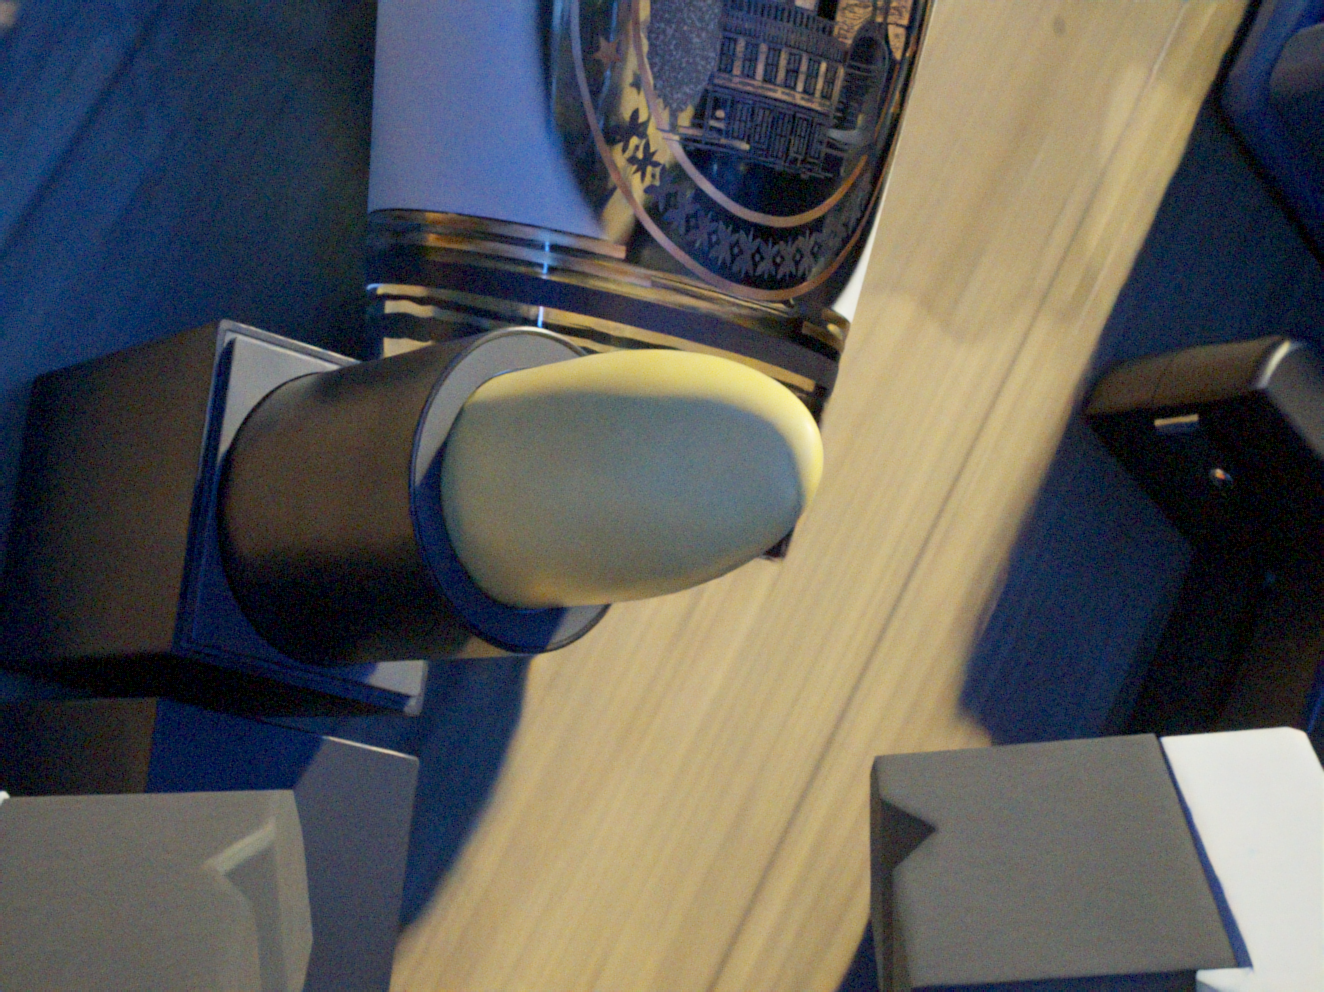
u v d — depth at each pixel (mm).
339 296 236
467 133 210
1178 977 80
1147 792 89
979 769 92
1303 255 300
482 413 166
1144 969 80
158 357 198
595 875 247
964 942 82
